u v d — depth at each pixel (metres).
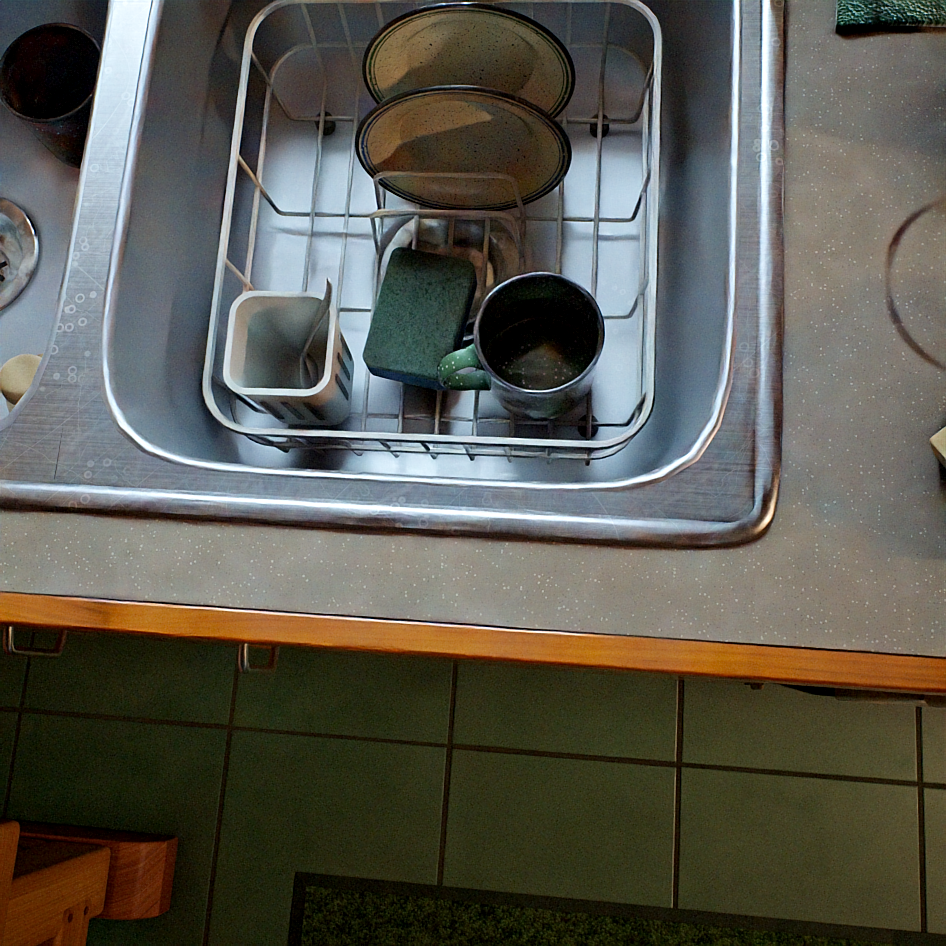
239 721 1.430
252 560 0.576
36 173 0.852
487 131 0.708
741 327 0.577
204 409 0.749
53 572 0.585
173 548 0.582
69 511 0.592
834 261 0.585
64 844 1.306
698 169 0.705
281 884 1.376
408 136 0.720
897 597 0.541
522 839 1.362
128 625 0.574
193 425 0.725
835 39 0.616
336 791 1.397
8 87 0.795
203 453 0.720
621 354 0.770
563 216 0.784
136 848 1.328
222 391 0.774
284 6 0.788
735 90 0.611
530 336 0.755
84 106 0.769
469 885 1.355
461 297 0.736
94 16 0.826
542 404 0.694
